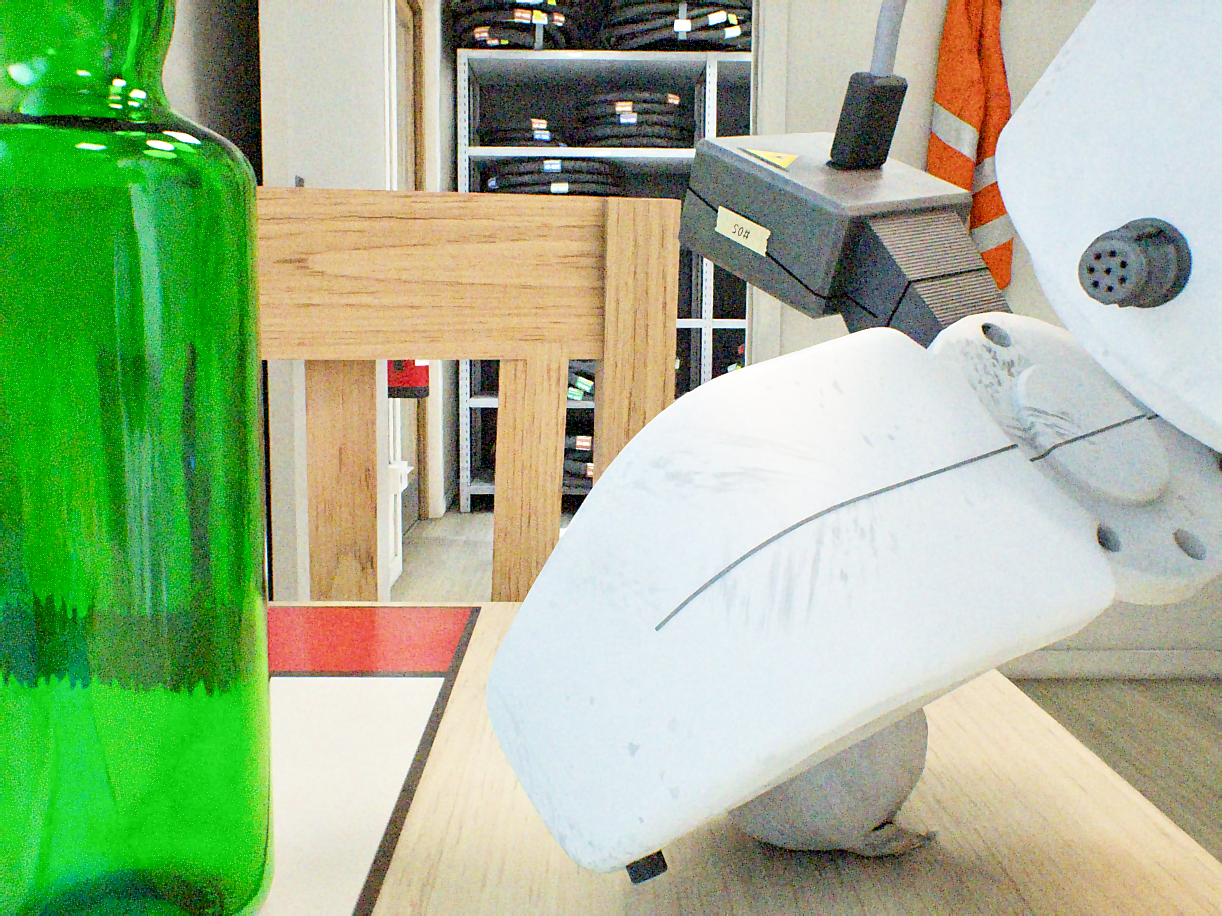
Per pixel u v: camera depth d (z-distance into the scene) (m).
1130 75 0.154
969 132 2.604
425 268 0.545
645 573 0.164
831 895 0.255
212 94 1.995
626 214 0.552
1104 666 2.876
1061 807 0.302
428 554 4.319
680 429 0.165
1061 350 0.228
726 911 0.248
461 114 5.036
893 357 0.189
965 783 0.317
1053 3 2.708
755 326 2.781
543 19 4.941
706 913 0.247
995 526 0.170
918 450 0.175
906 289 0.221
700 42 5.481
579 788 0.178
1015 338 0.224
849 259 0.225
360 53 2.426
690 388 5.749
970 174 2.617
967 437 0.182
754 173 0.232
